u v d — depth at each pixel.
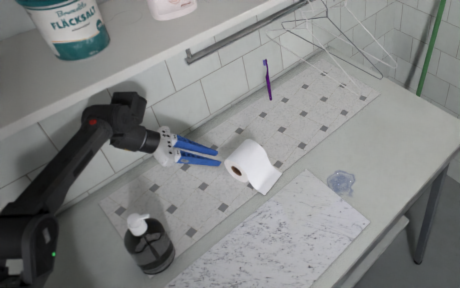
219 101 1.284
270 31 1.316
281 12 0.958
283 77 1.441
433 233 1.934
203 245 0.968
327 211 1.033
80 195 1.058
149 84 1.065
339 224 1.006
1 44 0.751
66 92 0.651
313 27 1.473
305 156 1.172
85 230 0.996
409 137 1.229
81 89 0.657
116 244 0.969
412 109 1.320
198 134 1.235
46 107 0.627
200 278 0.905
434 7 1.706
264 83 1.409
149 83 1.063
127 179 1.110
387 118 1.289
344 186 1.094
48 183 0.628
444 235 1.927
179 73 1.121
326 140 1.219
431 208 1.523
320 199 1.060
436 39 1.783
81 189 1.053
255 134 1.232
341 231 0.992
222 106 1.304
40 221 0.570
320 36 1.529
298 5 0.987
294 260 0.937
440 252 1.864
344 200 1.058
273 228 0.997
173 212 1.031
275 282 0.899
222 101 1.294
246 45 1.263
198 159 0.963
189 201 1.055
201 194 1.071
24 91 0.653
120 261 0.938
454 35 1.704
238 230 0.993
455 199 2.076
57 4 0.637
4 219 0.569
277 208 1.039
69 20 0.660
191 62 0.822
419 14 1.781
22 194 0.608
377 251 1.642
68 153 0.691
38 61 0.712
